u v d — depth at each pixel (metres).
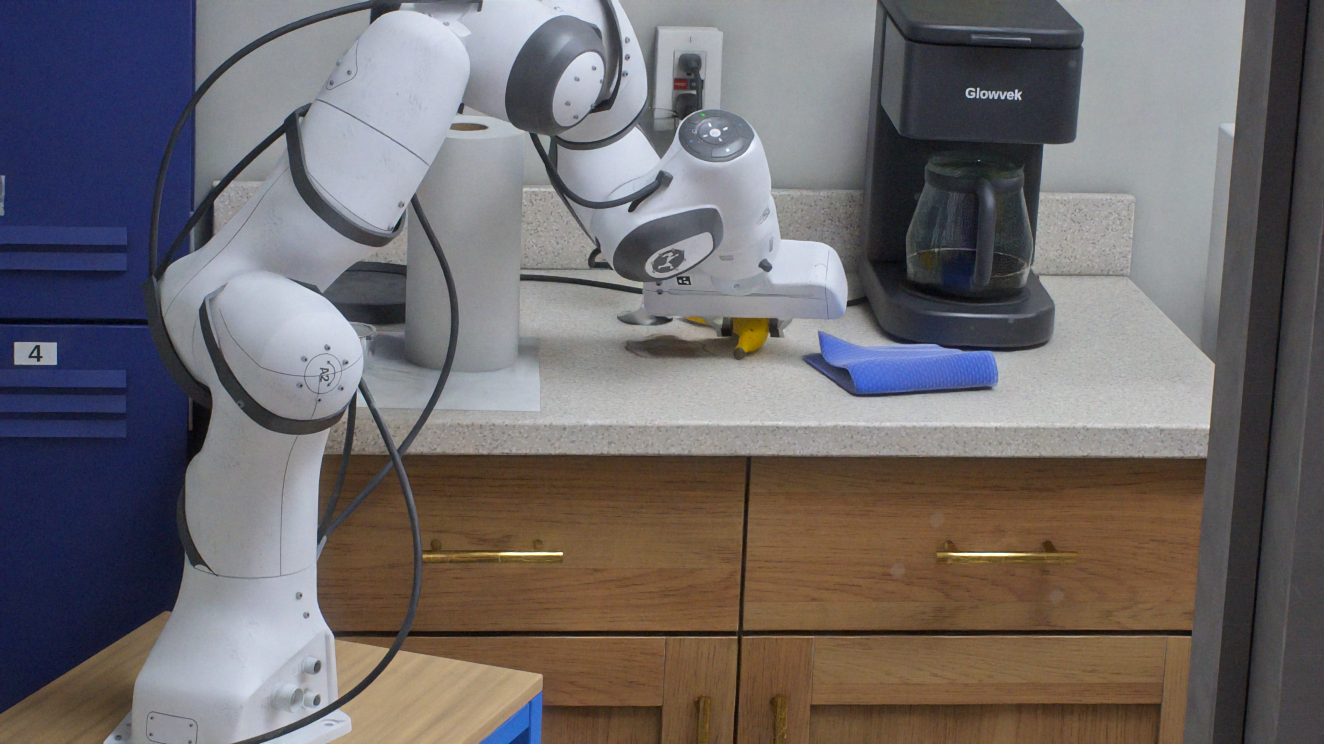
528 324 3.701
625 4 3.882
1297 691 1.434
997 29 3.587
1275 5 1.398
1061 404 3.491
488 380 3.487
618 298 3.819
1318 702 1.437
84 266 3.467
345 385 2.925
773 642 3.477
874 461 3.441
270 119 3.870
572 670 3.461
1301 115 1.409
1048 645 3.512
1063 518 3.479
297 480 2.997
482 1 3.048
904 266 3.832
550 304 3.783
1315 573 1.422
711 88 3.876
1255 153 1.418
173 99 3.438
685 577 3.449
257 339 2.904
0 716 3.068
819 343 3.584
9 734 3.029
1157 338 3.750
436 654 3.440
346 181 2.965
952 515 3.464
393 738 3.056
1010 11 3.677
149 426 3.520
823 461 3.435
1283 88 1.407
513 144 3.475
